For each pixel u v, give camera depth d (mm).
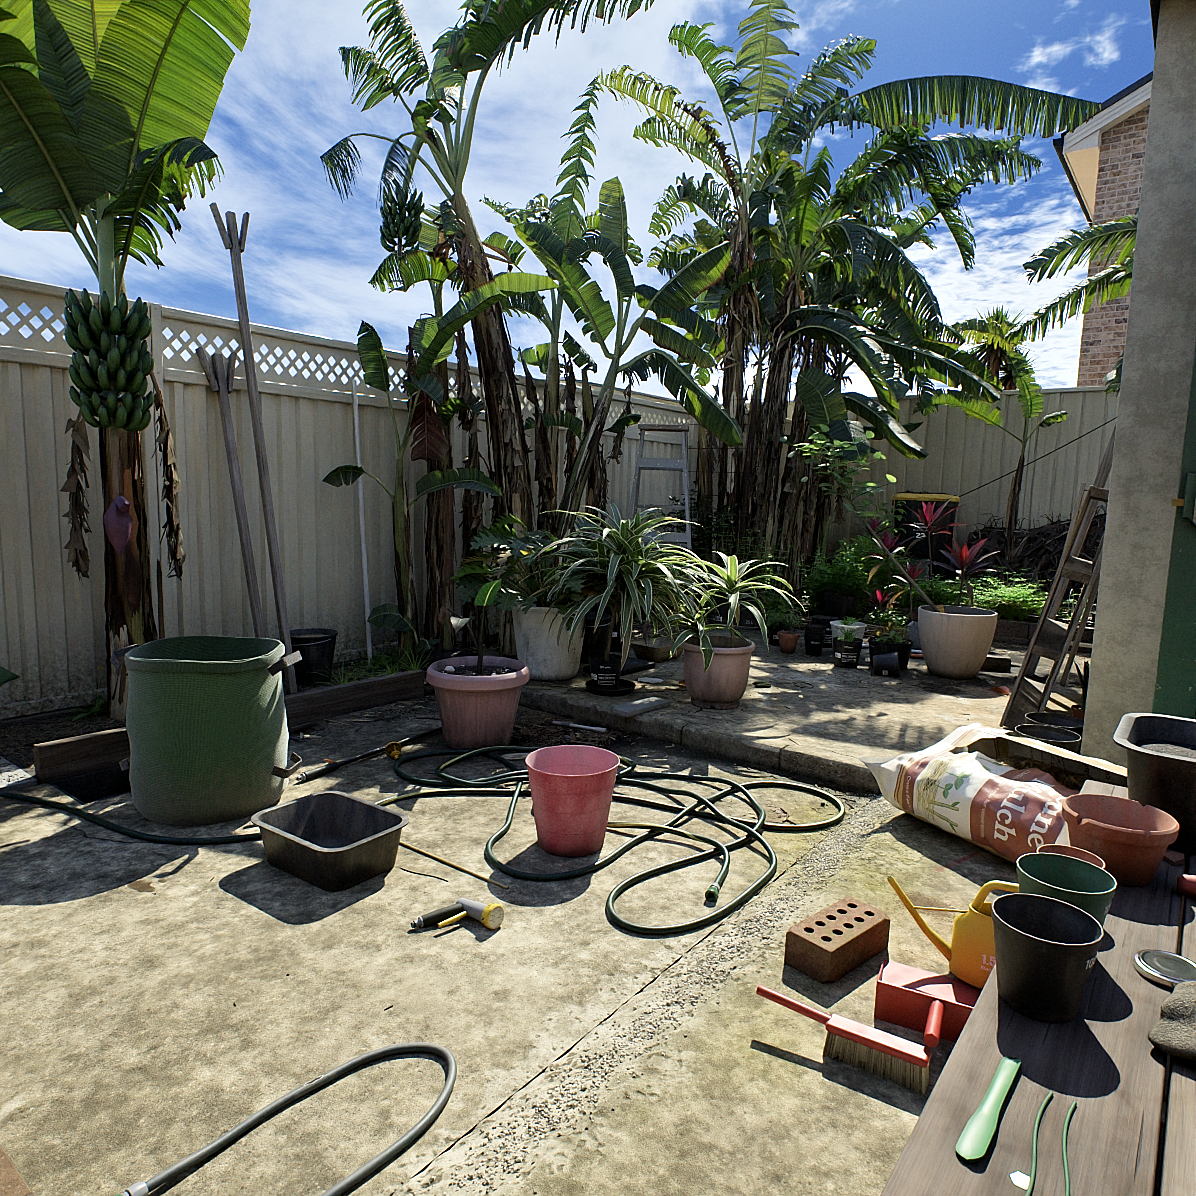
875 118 7108
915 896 1961
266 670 2536
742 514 7176
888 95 6646
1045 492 7843
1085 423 7603
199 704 2397
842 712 3652
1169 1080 741
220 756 2427
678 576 3860
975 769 2243
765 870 2272
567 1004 1649
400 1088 1403
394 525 4452
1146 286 2403
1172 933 962
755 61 7315
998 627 5646
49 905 1966
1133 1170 614
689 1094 1288
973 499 8242
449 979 1721
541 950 1841
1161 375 2400
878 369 6263
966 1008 1415
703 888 2157
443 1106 1357
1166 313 2380
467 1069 1454
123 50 2683
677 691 3954
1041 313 7279
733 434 4901
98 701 3533
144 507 3396
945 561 7789
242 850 2296
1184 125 2314
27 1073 1407
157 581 3431
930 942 1756
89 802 2602
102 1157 1237
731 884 2184
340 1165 1238
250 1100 1364
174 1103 1351
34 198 2774
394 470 4810
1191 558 2219
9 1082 1385
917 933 1792
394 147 3962
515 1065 1468
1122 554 2501
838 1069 1354
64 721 3395
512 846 2378
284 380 4181
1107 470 4235
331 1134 1297
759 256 6961
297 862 2122
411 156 4423
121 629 3394
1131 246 6853
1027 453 7892
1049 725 2838
